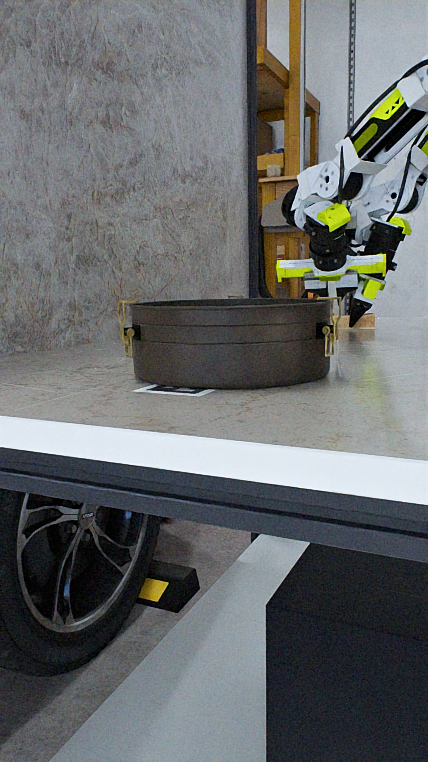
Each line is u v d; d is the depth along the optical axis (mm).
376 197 1085
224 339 533
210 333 534
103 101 995
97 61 975
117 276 1058
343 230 971
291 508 382
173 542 2148
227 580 1402
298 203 978
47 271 894
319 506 364
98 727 946
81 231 961
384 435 376
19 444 451
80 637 1422
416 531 349
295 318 546
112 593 1566
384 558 814
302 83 3613
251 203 1578
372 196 1089
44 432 438
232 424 412
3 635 1197
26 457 463
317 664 687
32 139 851
